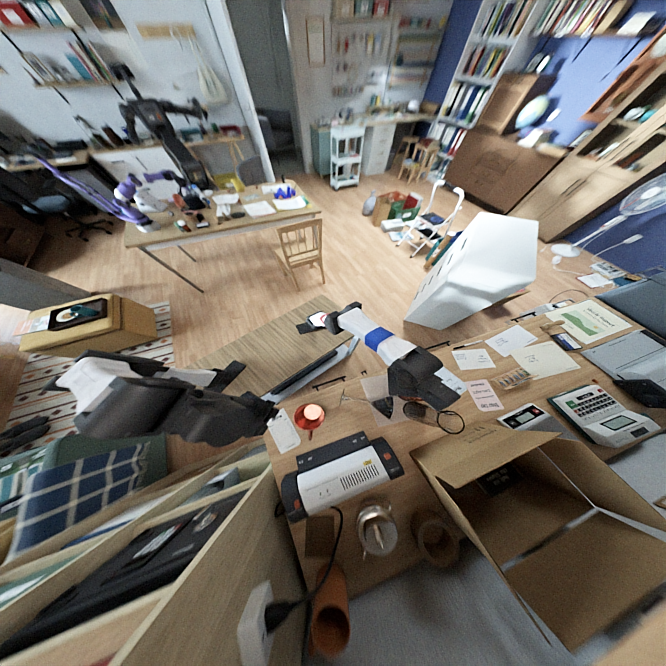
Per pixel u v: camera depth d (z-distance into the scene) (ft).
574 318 2.565
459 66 7.469
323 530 1.508
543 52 6.179
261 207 4.862
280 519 1.599
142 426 0.617
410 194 7.865
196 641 0.726
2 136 6.656
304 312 2.872
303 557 1.445
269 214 4.683
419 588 1.302
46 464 2.418
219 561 0.955
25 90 6.323
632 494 1.053
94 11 5.552
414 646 1.048
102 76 6.316
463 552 1.431
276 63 10.001
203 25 6.262
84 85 6.573
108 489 2.685
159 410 0.657
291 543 1.578
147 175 3.508
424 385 1.058
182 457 3.985
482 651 0.954
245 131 8.889
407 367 0.968
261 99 11.006
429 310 4.648
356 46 7.596
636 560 0.951
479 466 1.172
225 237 8.073
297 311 2.882
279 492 1.791
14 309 6.103
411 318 5.359
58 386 0.882
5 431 4.115
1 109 6.497
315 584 1.375
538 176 6.849
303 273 6.879
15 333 4.006
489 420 1.929
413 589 1.308
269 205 4.918
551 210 7.024
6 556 2.069
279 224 4.955
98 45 6.023
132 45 6.190
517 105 6.625
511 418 1.889
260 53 9.579
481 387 2.102
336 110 8.773
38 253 7.598
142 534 1.540
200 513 1.392
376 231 8.221
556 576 0.994
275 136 10.807
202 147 8.952
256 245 7.766
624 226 6.357
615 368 2.136
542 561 1.072
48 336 4.017
